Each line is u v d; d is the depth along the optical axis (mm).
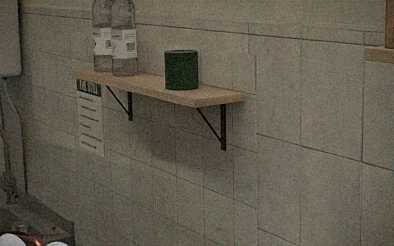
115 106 2638
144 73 2412
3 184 3758
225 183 2120
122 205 2690
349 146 1690
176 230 2386
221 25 2047
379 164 1620
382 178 1618
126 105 2567
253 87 1955
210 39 2100
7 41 3268
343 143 1705
